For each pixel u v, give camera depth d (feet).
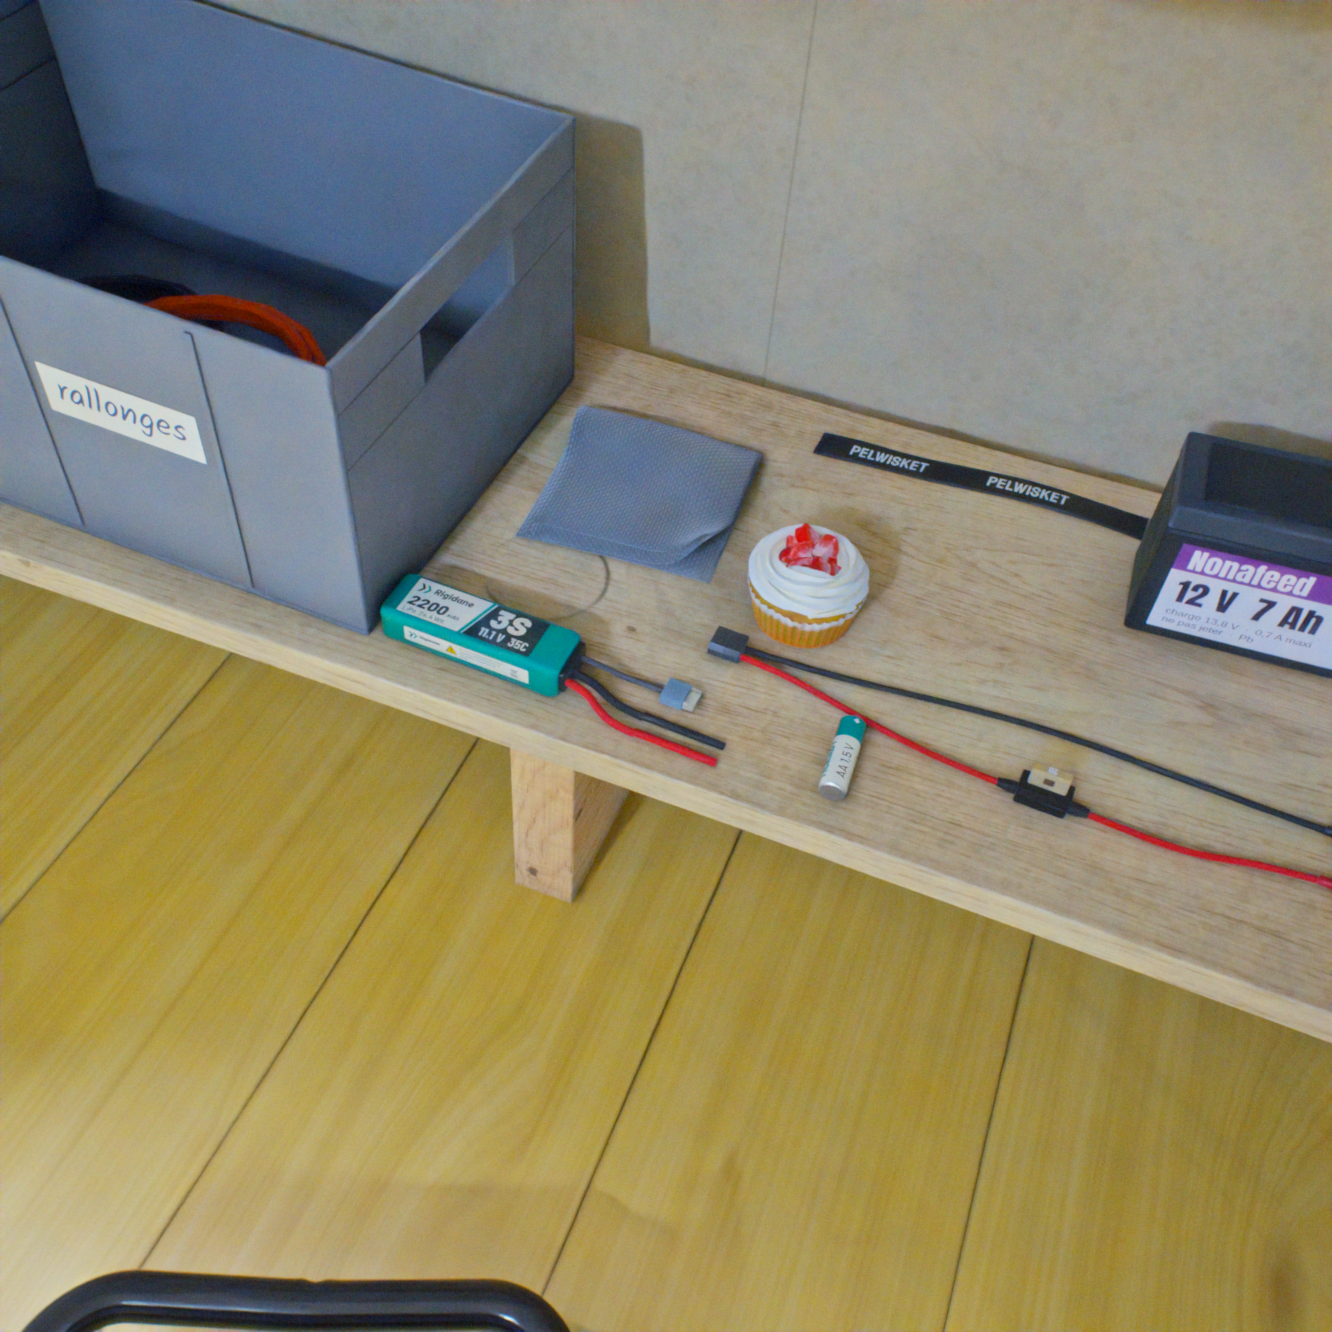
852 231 2.942
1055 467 2.986
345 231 3.081
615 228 3.152
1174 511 2.468
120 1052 2.710
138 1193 2.545
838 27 2.678
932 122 2.731
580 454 2.896
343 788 3.124
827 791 2.367
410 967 2.843
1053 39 2.558
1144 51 2.520
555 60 2.936
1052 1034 2.819
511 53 2.963
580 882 2.960
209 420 2.323
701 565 2.738
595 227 3.170
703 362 3.312
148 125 3.112
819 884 3.016
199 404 2.314
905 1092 2.722
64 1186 2.550
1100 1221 2.590
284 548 2.492
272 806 3.085
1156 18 2.480
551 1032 2.765
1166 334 2.851
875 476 2.943
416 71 2.743
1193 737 2.517
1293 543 2.438
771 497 2.886
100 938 2.863
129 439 2.455
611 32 2.850
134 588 2.632
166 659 3.345
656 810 3.122
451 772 3.165
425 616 2.513
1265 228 2.649
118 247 3.303
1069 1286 2.516
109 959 2.833
